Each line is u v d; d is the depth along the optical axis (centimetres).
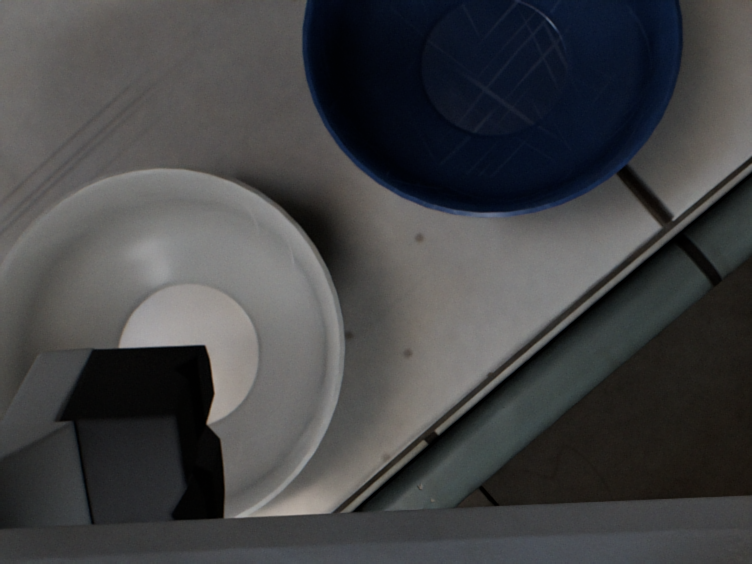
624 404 125.5
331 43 39.2
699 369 125.7
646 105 39.6
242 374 42.1
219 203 39.5
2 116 41.7
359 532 8.5
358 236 42.8
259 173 42.4
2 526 11.2
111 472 12.0
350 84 40.2
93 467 12.0
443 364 43.2
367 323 43.0
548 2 41.6
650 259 43.8
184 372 12.7
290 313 41.3
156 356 12.8
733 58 43.1
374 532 8.5
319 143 42.5
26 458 11.3
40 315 40.0
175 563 8.2
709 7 42.9
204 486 13.3
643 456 126.0
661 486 126.3
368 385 43.1
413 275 43.0
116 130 42.0
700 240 43.3
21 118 41.7
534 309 43.3
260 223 39.7
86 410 11.9
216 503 13.5
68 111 41.8
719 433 126.3
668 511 8.8
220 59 42.0
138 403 12.0
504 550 8.3
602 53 41.5
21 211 42.0
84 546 8.4
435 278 43.0
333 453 43.2
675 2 38.3
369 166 38.2
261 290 41.5
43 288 39.7
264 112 42.3
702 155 43.3
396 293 43.0
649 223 43.3
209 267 41.4
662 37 39.2
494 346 43.3
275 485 38.7
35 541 8.5
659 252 43.8
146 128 42.0
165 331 41.9
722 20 43.0
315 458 43.2
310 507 43.3
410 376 43.2
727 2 42.9
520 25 41.9
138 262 41.1
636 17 40.5
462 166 41.4
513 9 41.8
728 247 43.4
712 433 126.2
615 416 125.5
